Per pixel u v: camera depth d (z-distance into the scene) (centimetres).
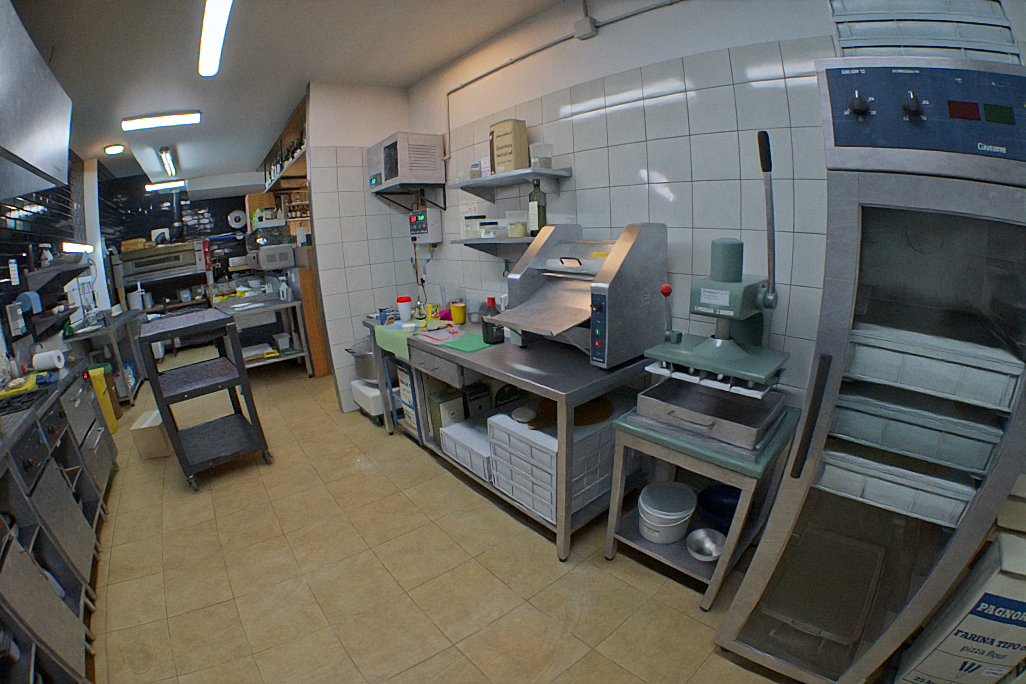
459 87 233.0
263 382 378.4
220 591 122.4
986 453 44.0
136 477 193.1
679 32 126.8
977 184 35.9
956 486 45.3
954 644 41.8
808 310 123.6
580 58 165.5
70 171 266.4
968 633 39.5
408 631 117.9
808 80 99.3
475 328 216.1
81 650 56.5
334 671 96.2
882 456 66.8
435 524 180.9
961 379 48.2
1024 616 27.2
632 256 138.3
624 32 144.2
